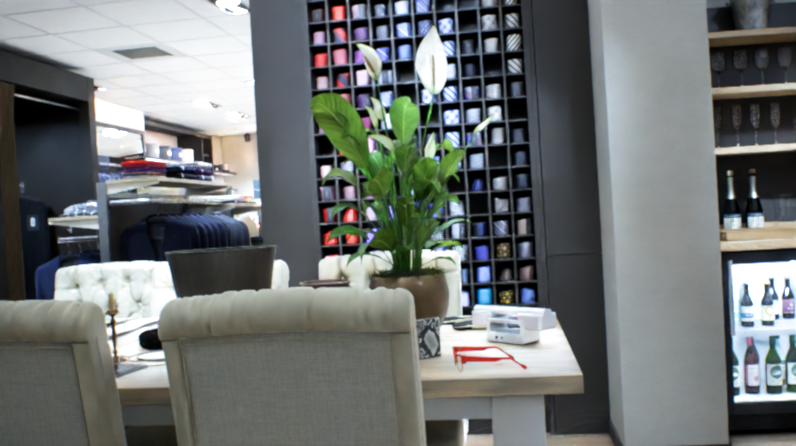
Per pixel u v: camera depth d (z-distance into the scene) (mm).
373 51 2184
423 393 1683
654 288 3323
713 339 3296
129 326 2552
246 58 7161
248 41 6485
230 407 1557
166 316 1518
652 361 3330
